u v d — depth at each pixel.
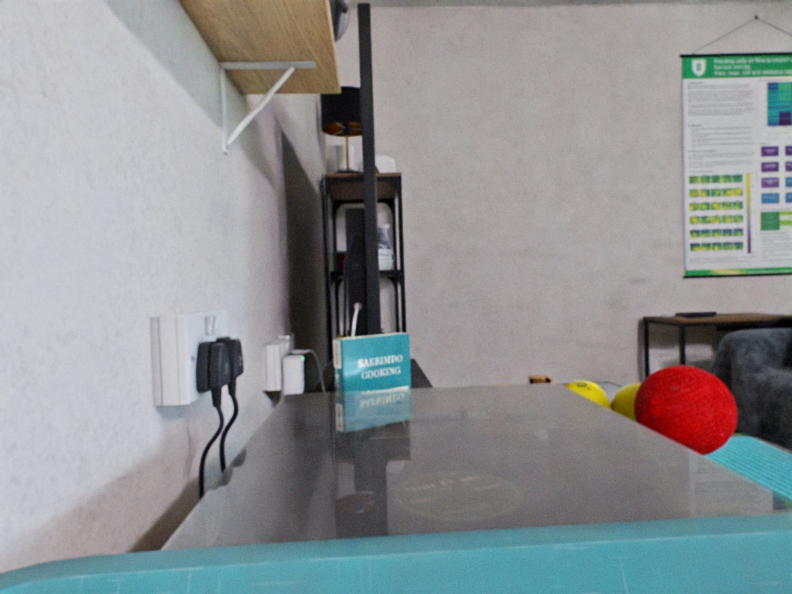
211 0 0.624
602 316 3.020
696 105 3.009
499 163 2.972
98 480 0.407
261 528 0.362
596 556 0.147
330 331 2.304
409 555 0.145
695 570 0.147
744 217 3.037
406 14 2.929
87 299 0.400
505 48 2.958
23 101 0.334
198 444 0.638
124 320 0.458
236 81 0.861
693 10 3.001
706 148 3.018
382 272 2.310
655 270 3.027
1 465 0.304
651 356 3.039
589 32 2.977
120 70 0.468
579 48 2.977
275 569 0.142
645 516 0.362
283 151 1.376
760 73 3.021
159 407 0.526
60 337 0.364
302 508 0.393
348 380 0.695
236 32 0.701
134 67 0.497
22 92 0.334
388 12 2.924
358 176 2.293
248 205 0.949
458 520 0.364
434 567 0.144
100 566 0.145
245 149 0.941
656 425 1.244
